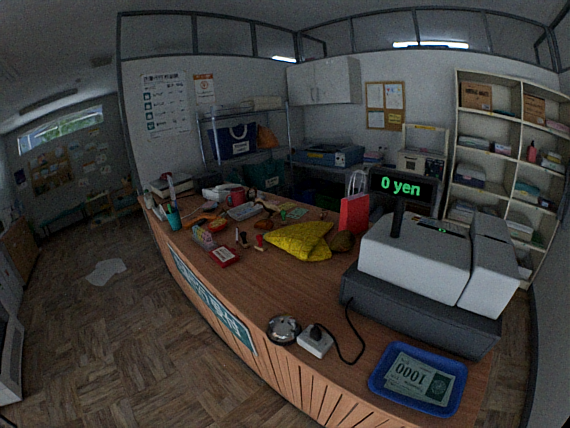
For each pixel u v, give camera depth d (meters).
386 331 0.416
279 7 1.613
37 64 0.820
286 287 0.601
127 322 1.384
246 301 0.561
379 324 0.439
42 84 1.254
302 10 1.701
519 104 0.800
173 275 1.794
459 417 0.164
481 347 0.245
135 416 0.667
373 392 0.288
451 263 0.326
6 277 1.020
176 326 1.407
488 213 1.335
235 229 0.944
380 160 2.078
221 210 1.149
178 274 1.455
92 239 2.776
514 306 0.955
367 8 1.528
